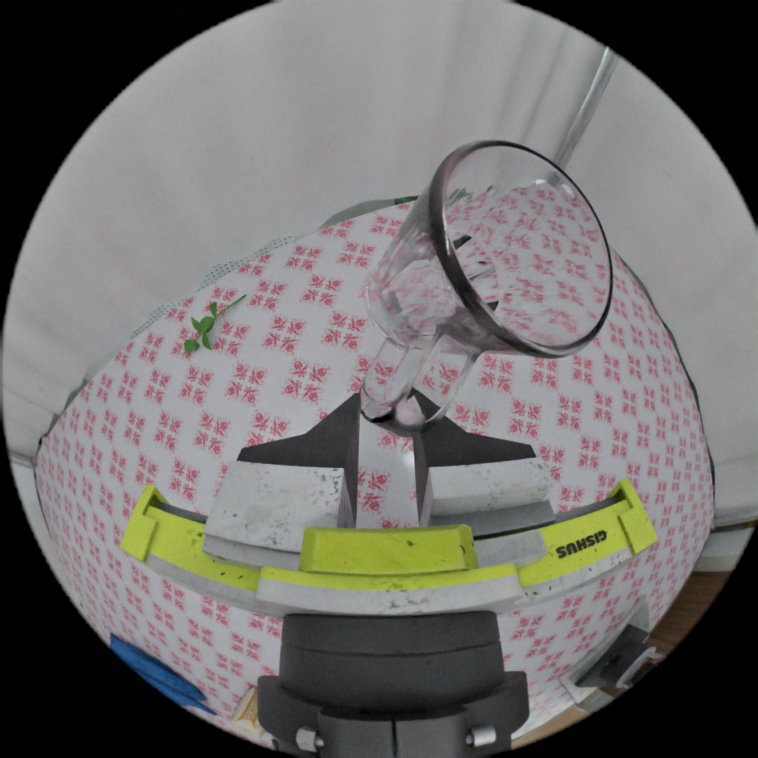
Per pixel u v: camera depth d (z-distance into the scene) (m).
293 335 0.295
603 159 0.313
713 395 0.284
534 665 0.179
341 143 0.251
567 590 0.052
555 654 0.184
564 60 0.131
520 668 0.180
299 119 0.182
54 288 0.107
